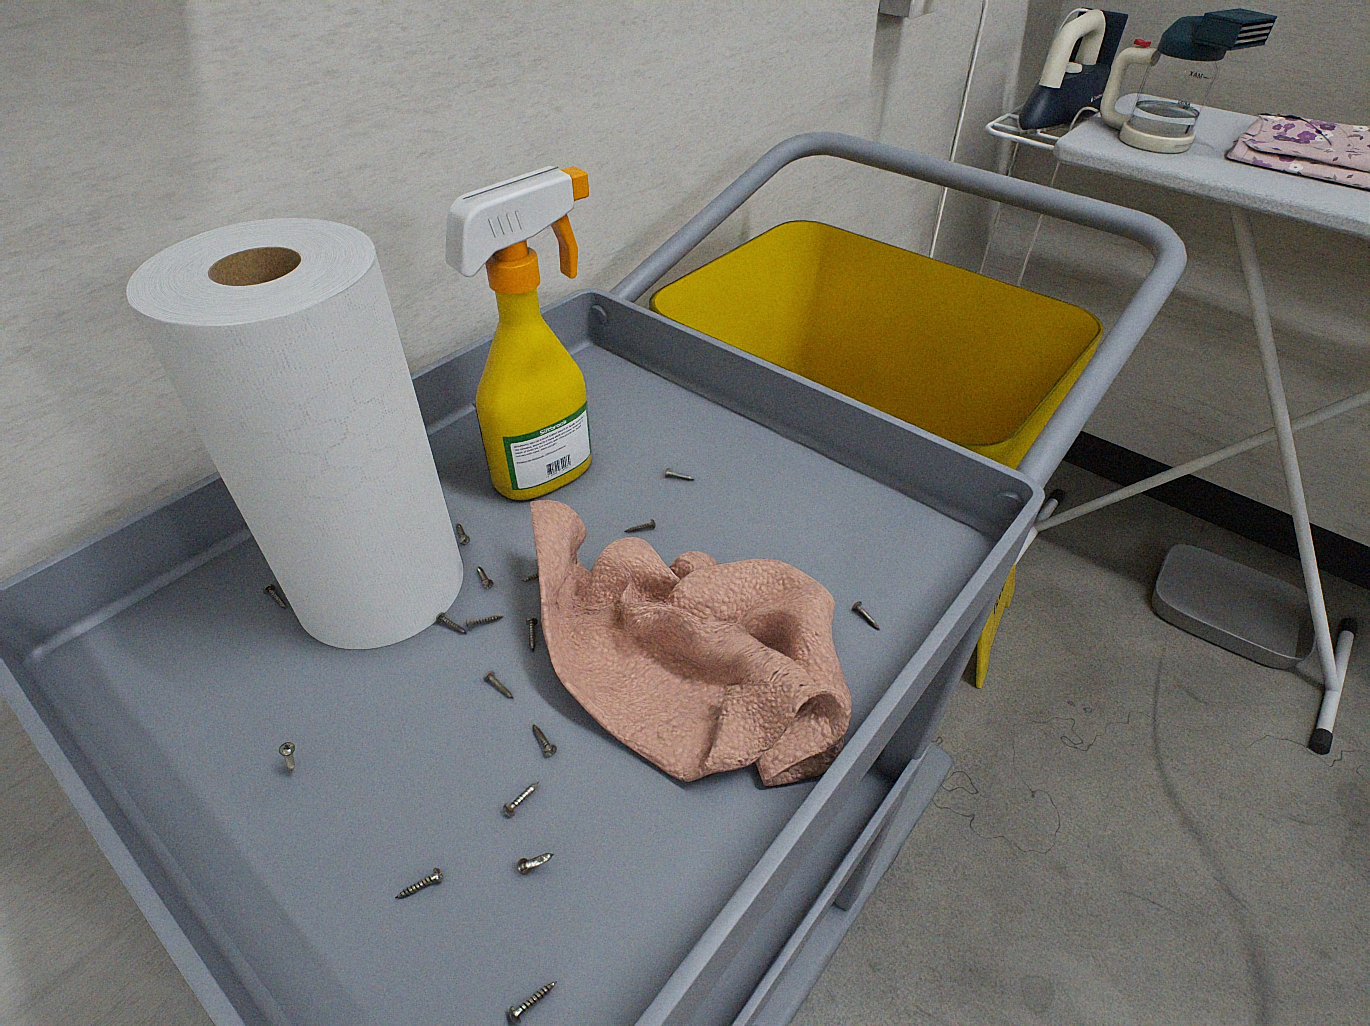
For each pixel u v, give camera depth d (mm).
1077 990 1097
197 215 486
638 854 391
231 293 339
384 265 605
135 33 419
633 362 724
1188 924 1163
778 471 611
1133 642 1555
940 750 1198
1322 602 1379
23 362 449
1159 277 632
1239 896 1194
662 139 784
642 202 804
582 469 597
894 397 919
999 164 1598
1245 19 957
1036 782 1331
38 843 597
